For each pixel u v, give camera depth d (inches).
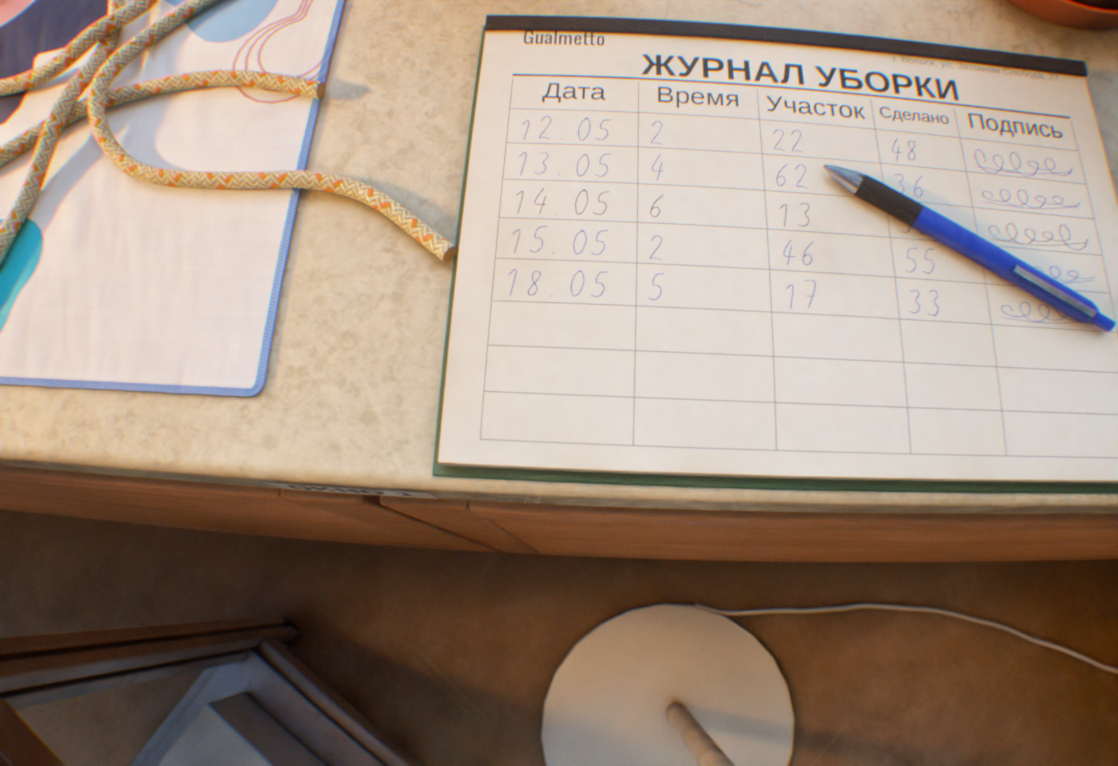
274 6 12.97
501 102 11.87
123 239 11.56
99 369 10.89
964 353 10.57
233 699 30.71
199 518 26.56
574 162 11.52
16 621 38.69
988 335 10.65
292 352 11.01
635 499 10.56
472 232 11.17
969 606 38.82
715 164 11.50
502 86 11.97
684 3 12.94
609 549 30.02
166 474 10.99
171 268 11.38
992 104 11.91
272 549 40.07
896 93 11.94
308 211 11.72
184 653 26.25
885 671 37.91
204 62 12.62
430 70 12.51
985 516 13.32
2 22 13.09
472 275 10.96
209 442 10.61
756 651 37.85
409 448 10.58
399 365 10.94
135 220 11.66
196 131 12.16
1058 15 12.48
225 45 12.72
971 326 10.70
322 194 11.80
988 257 10.68
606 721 36.39
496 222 11.22
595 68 12.06
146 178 11.62
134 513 27.87
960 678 37.68
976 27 12.86
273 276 11.31
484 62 12.12
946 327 10.69
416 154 12.00
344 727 32.35
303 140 12.04
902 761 36.48
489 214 11.26
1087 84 12.50
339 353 11.00
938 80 12.04
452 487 10.51
